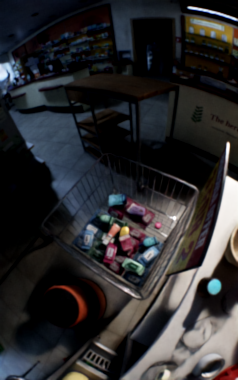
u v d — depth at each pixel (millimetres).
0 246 1355
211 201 252
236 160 1434
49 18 1388
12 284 1124
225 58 1345
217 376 166
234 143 1298
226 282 397
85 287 931
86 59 2748
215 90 1028
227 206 554
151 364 279
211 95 1060
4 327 848
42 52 2989
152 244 734
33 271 1200
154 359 291
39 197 1656
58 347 801
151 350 314
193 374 208
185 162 1718
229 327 298
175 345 311
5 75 3663
